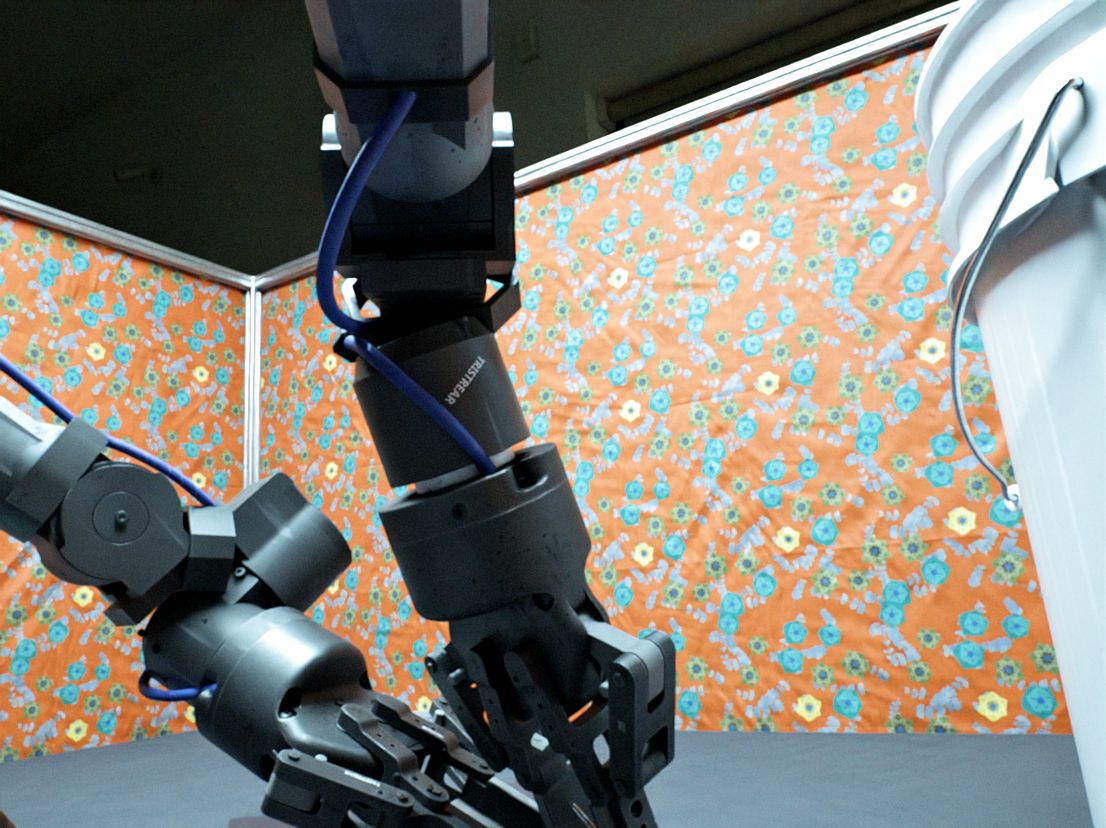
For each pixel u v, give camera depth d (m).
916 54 0.870
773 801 0.564
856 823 0.496
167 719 1.148
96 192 3.874
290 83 3.214
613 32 2.436
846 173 0.892
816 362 0.879
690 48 2.314
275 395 1.343
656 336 0.986
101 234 1.172
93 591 1.094
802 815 0.524
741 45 2.315
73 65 3.682
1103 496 0.294
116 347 1.183
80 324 1.144
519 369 1.087
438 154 0.276
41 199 4.159
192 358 1.287
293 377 1.326
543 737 0.363
